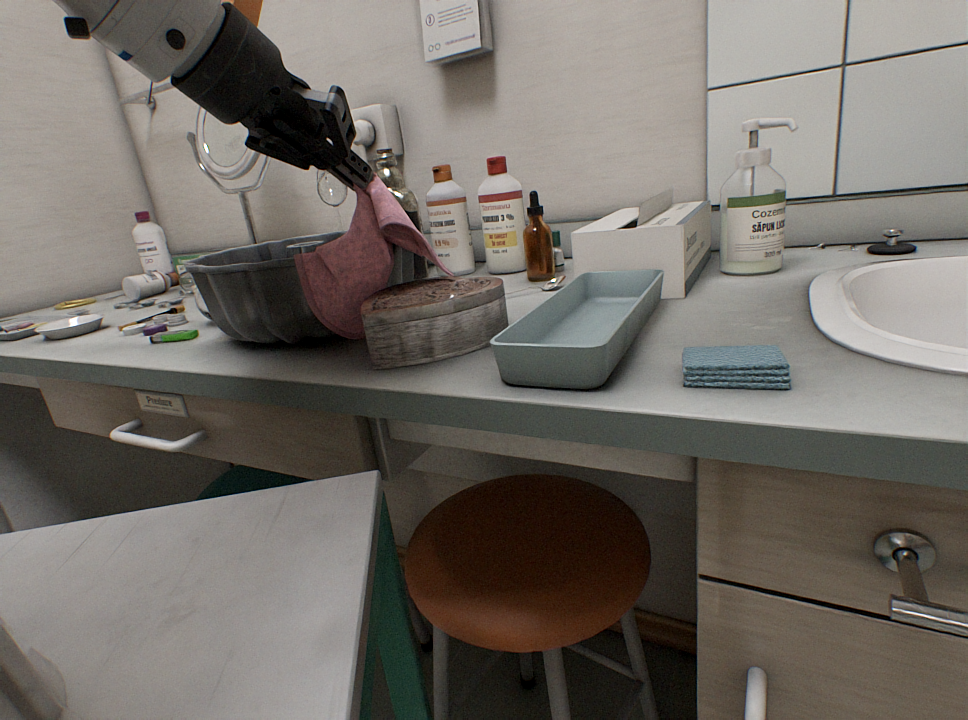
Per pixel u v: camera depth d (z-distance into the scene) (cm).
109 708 22.3
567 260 86.8
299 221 115.1
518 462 104.3
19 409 112.4
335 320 54.8
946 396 30.0
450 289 51.2
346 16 93.9
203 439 61.4
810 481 32.1
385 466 52.0
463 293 48.3
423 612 62.9
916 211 65.6
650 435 33.4
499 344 38.2
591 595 58.9
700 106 73.7
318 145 47.1
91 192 124.2
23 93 112.4
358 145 93.2
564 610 57.6
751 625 37.2
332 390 45.7
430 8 82.3
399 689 41.3
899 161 65.0
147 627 26.4
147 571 30.6
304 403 48.0
